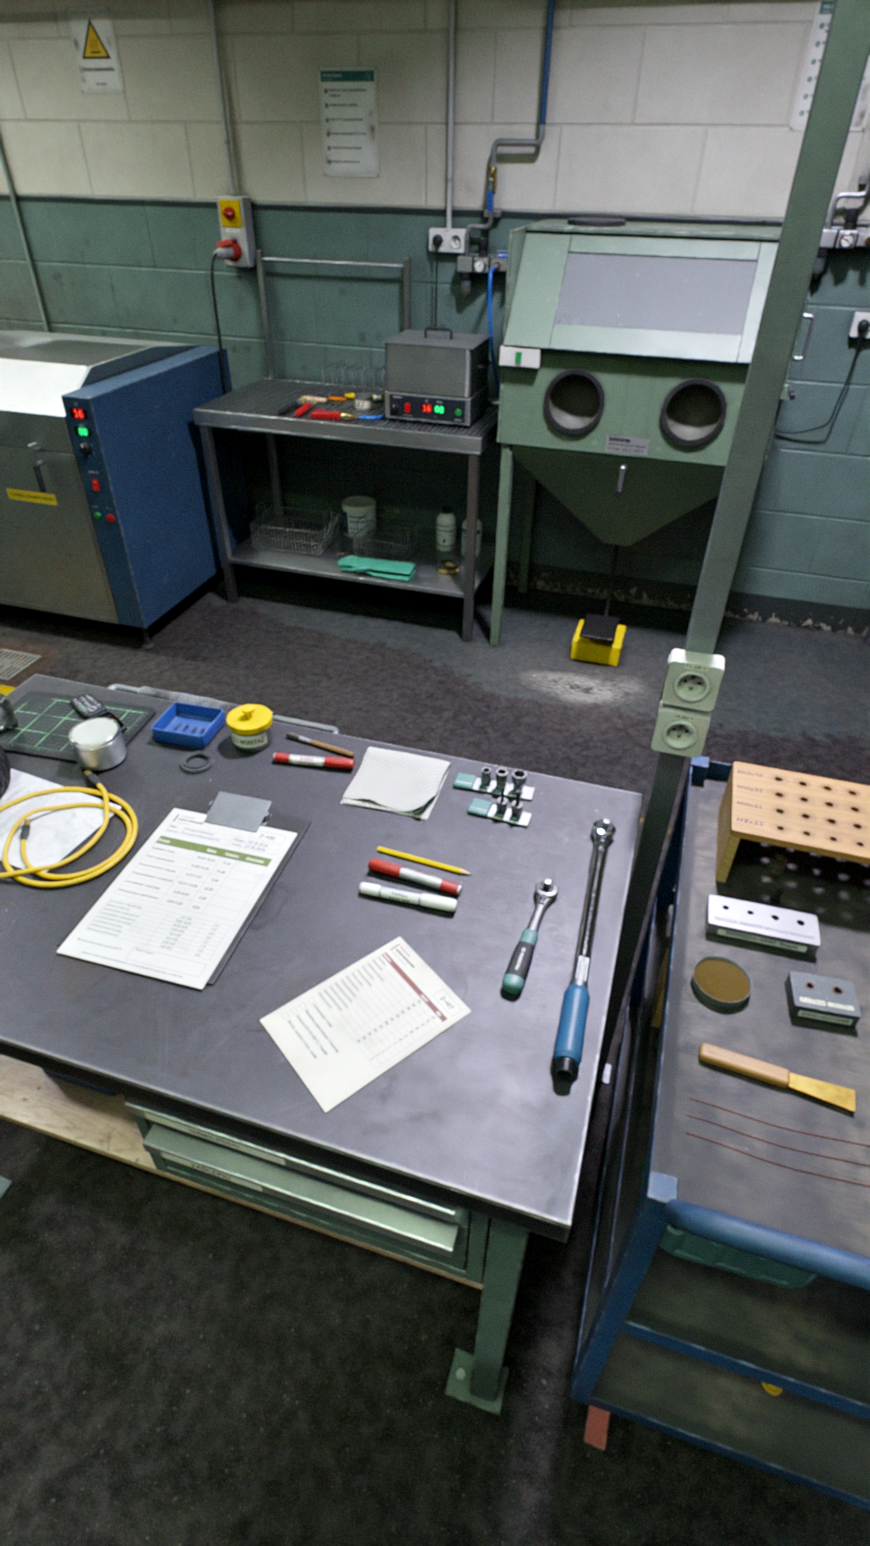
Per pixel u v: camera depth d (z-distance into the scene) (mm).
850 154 2602
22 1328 1429
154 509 3145
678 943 1116
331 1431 1319
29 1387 1361
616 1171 1516
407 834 1222
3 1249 1530
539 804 1281
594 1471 1283
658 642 3448
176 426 3176
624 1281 938
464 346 2838
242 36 2905
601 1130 1729
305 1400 1351
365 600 3734
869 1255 803
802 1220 828
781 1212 834
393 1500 1253
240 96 3018
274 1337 1422
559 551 3702
